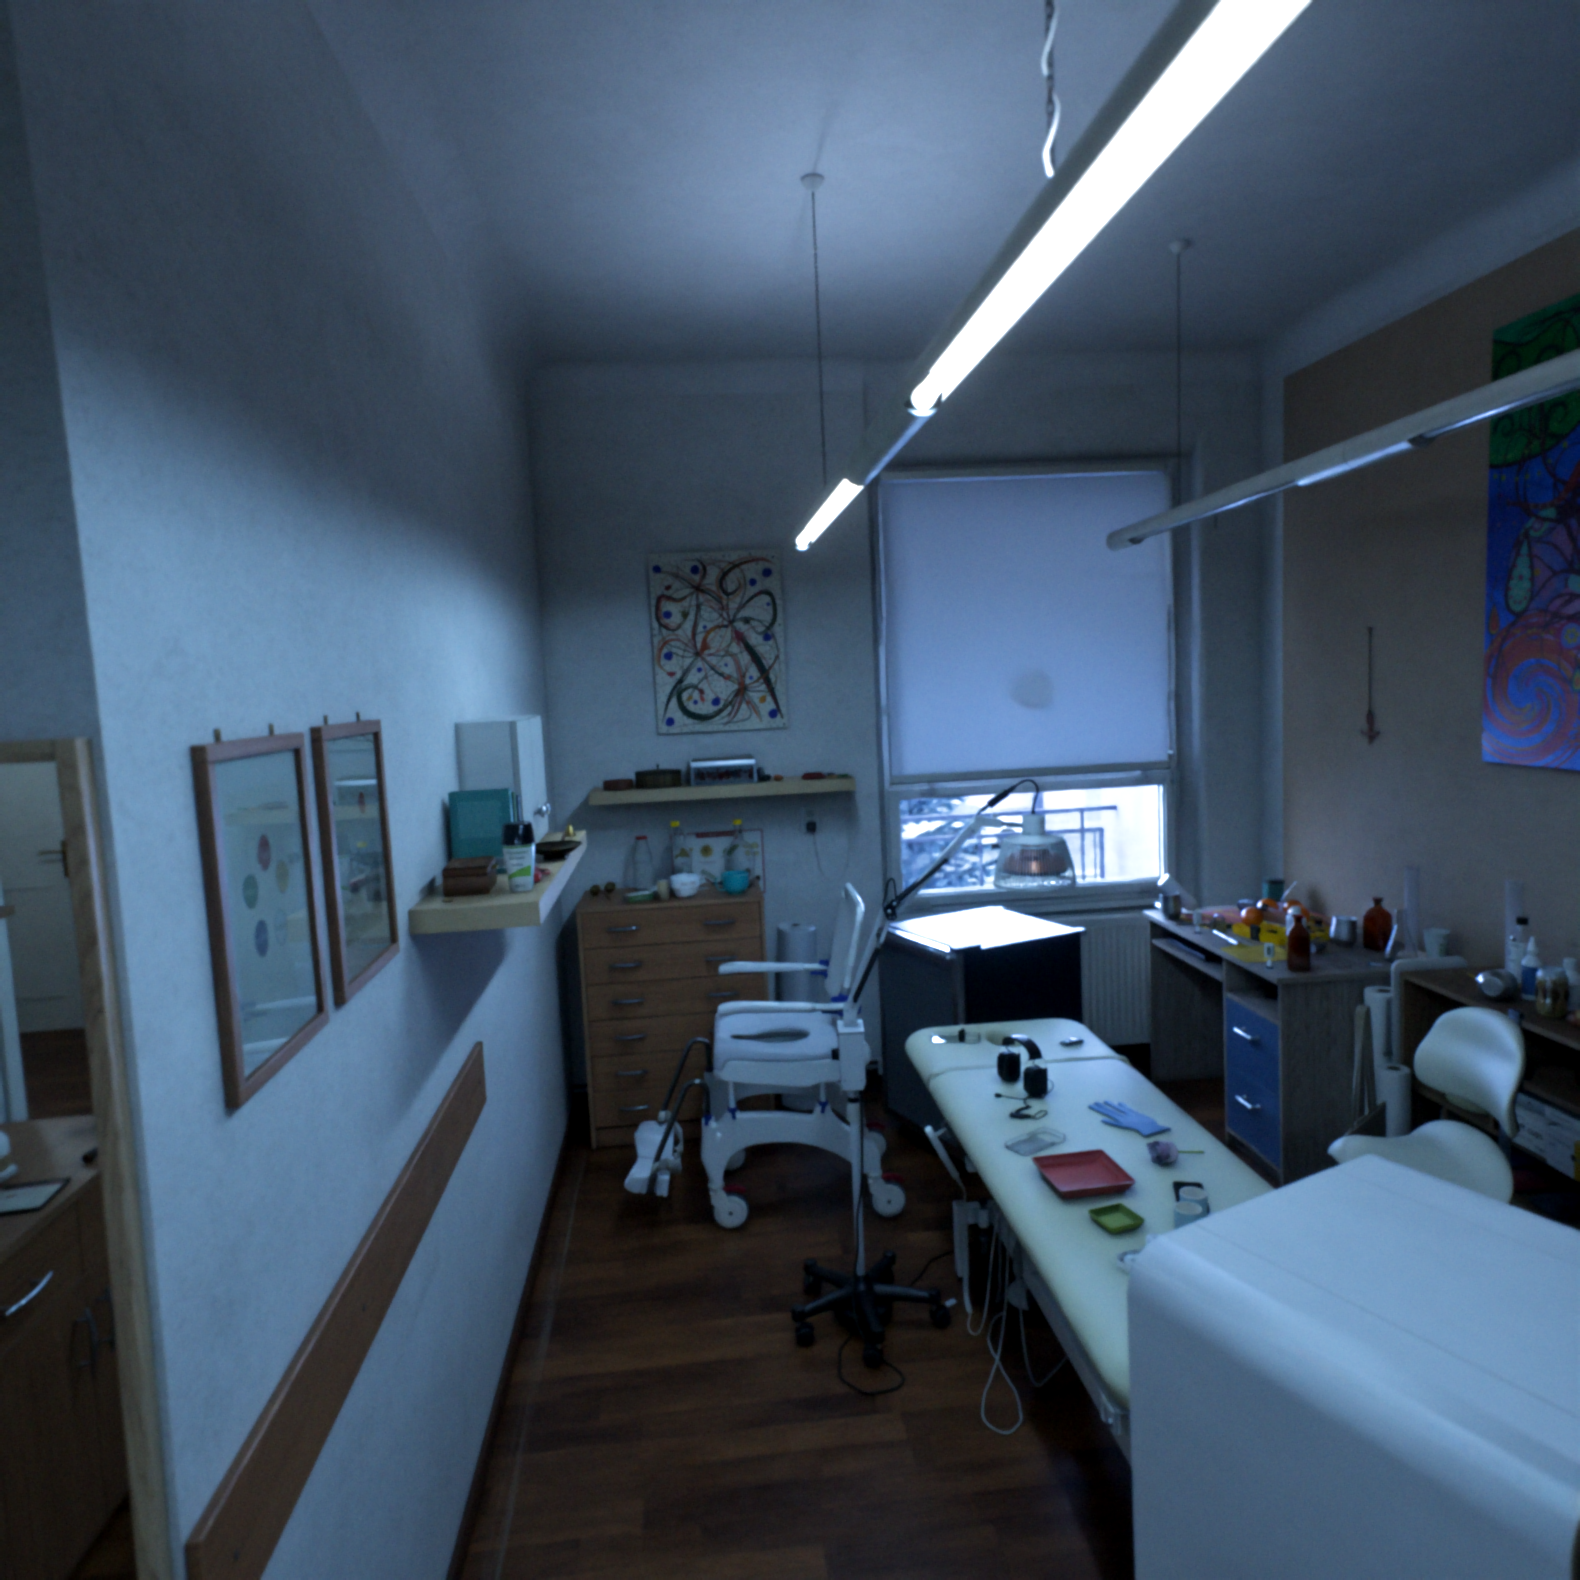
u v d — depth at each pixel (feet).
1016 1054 10.551
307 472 5.900
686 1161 14.197
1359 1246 4.624
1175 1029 16.075
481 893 7.844
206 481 4.626
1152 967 15.953
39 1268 3.768
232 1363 4.428
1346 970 12.560
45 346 3.563
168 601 4.216
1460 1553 3.544
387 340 7.784
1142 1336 4.633
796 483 15.601
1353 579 14.252
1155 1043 16.067
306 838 5.401
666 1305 10.973
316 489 6.029
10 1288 3.766
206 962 4.359
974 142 9.246
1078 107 8.773
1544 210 10.949
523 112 8.440
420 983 7.631
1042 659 16.285
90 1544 3.873
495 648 11.472
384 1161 6.581
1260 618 16.539
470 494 10.584
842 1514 8.185
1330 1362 3.961
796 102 8.468
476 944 9.621
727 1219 12.345
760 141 9.042
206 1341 4.214
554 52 7.678
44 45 3.647
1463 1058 9.635
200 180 4.784
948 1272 11.322
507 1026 10.929
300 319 5.954
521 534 13.929
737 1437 9.046
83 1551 3.873
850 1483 8.485
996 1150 9.076
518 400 14.423
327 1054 5.685
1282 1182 12.673
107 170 3.989
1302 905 14.467
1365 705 14.143
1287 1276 4.423
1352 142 9.667
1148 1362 4.618
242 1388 4.510
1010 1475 8.496
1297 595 15.535
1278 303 13.912
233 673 4.773
